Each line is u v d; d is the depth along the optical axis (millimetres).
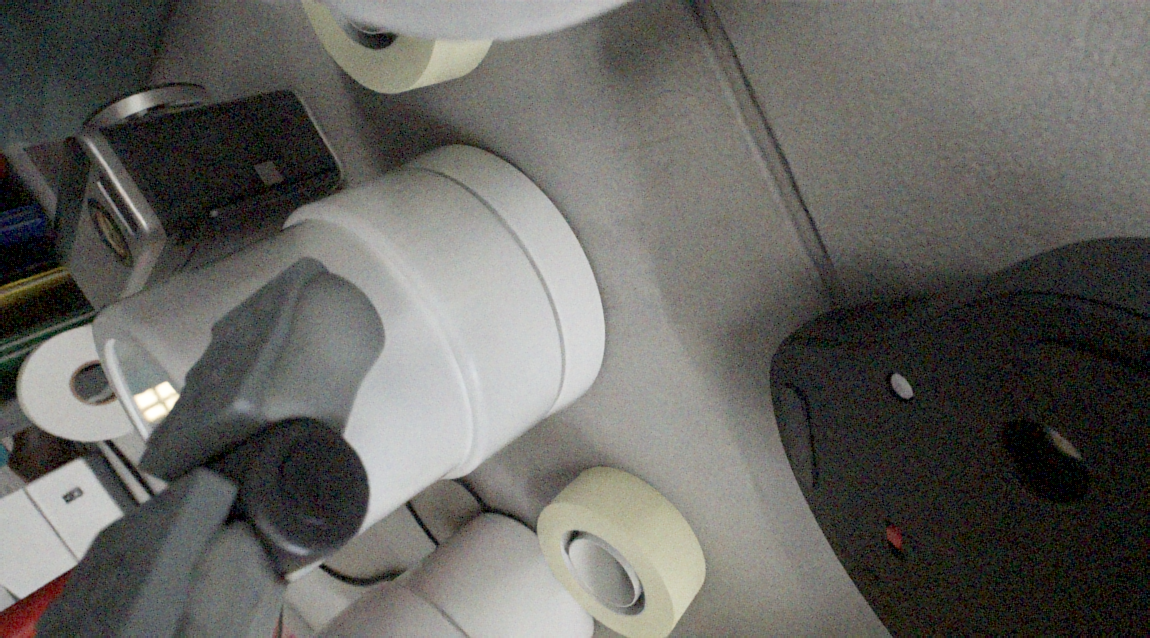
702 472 189
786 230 139
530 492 253
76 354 445
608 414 202
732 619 212
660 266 164
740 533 191
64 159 187
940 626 119
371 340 74
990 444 90
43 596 183
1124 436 72
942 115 112
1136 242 77
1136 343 67
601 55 146
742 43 126
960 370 89
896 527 120
